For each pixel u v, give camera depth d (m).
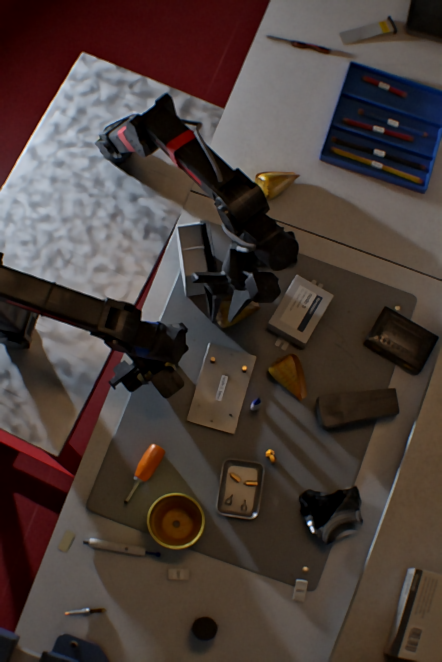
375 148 2.117
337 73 2.162
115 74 2.229
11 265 2.124
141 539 1.931
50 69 3.145
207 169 1.694
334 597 1.907
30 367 2.074
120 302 1.720
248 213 1.672
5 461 2.859
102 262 2.127
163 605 1.901
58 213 2.151
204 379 1.995
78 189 2.164
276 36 2.182
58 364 2.076
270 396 1.995
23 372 2.071
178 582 1.912
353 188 2.099
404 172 2.105
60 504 2.833
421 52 2.178
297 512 1.943
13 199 2.158
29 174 2.172
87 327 1.714
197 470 1.961
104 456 1.967
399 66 2.168
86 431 2.882
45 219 2.148
